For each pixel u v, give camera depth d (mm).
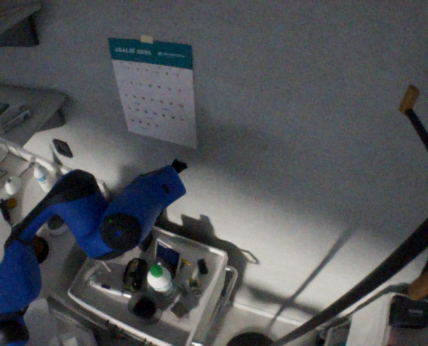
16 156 1292
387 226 724
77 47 647
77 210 502
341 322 1425
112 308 948
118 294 963
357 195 688
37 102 793
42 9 573
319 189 727
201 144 766
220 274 1045
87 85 745
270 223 923
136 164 950
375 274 361
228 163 784
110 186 1142
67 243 1020
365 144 569
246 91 593
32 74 788
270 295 1414
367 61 435
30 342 920
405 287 927
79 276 1003
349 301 439
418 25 336
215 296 1149
